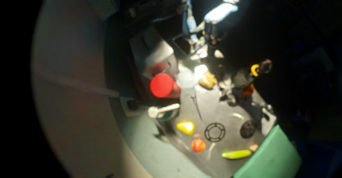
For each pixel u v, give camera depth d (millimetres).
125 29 675
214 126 387
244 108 439
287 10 1841
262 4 2784
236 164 274
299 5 1330
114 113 142
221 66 521
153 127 271
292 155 221
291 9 1768
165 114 260
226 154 300
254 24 2365
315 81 729
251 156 294
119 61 325
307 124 651
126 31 685
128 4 791
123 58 386
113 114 137
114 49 317
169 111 276
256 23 2425
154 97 429
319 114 516
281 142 301
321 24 997
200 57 568
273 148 289
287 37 2458
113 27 386
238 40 1890
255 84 1428
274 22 2635
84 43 113
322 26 990
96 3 155
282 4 2028
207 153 314
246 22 2337
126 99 227
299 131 716
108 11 239
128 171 53
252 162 261
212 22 330
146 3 796
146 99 370
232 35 1946
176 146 269
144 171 80
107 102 140
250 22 2382
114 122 123
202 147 290
